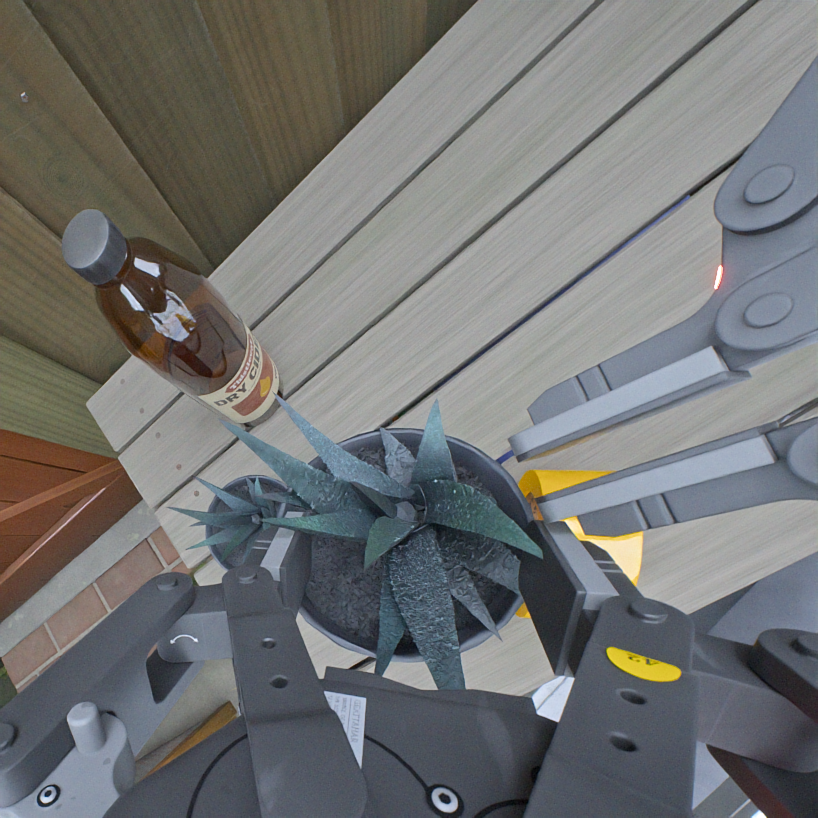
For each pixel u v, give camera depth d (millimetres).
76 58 320
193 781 61
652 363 89
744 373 87
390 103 442
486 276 407
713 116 348
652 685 59
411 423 430
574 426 98
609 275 371
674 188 356
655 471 88
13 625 1397
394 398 436
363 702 70
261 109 424
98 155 373
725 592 340
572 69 384
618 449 367
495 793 55
